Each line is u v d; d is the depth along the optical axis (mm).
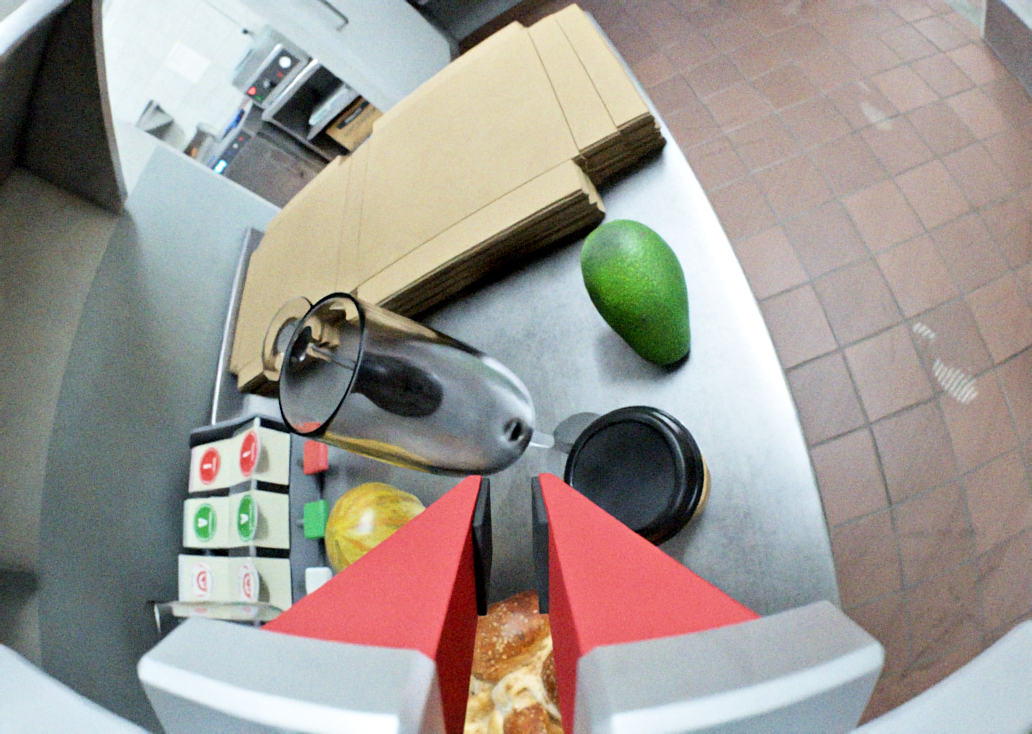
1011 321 624
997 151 671
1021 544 482
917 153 861
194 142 2614
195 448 479
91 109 360
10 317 352
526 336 374
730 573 230
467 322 418
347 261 498
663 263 250
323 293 509
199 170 692
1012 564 484
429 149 475
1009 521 525
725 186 1243
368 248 479
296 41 1223
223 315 674
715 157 1287
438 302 450
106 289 496
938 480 687
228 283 699
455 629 53
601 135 334
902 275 856
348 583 54
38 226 403
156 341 554
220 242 704
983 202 708
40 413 370
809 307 1005
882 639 649
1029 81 521
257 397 636
